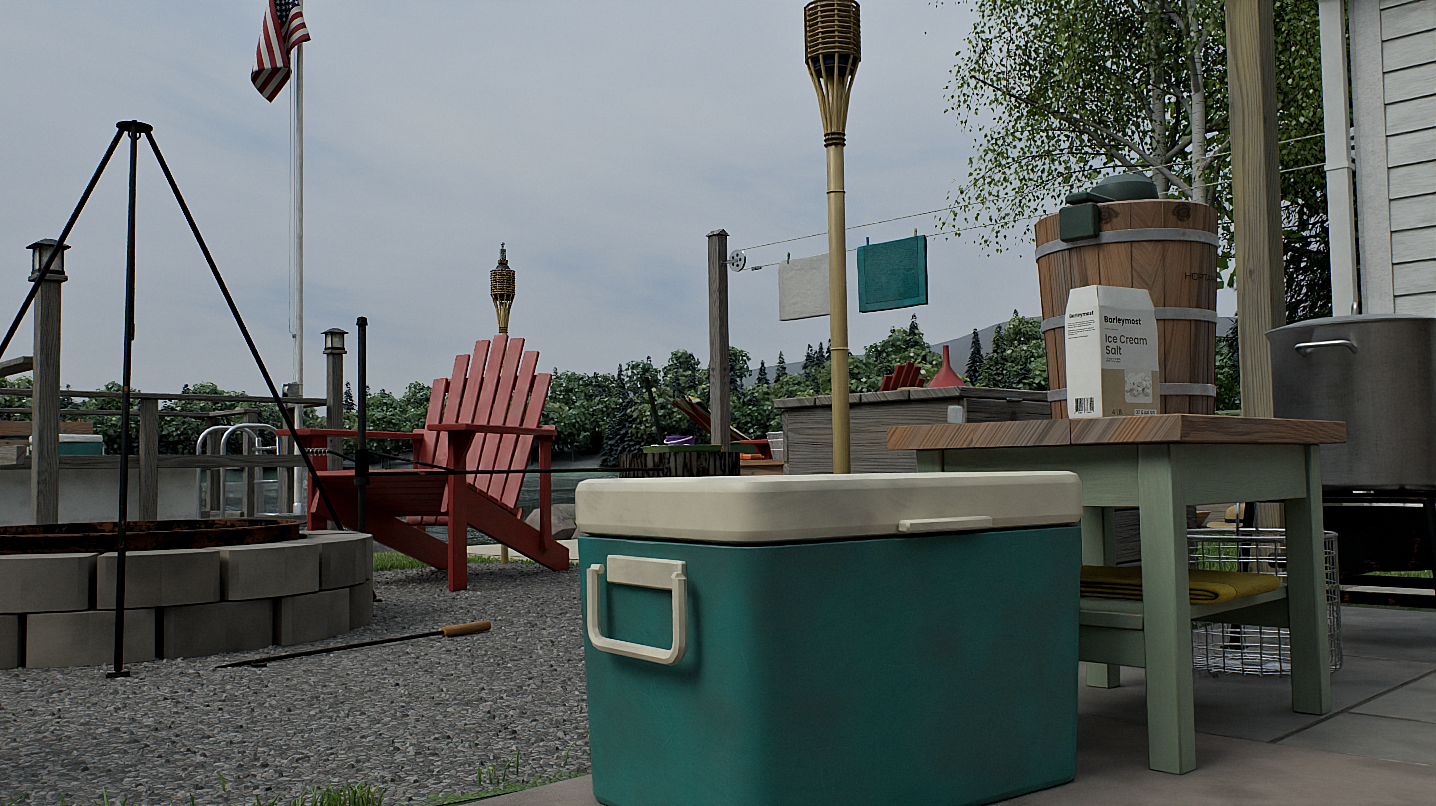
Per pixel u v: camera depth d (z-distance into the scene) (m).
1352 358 2.460
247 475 9.767
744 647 1.212
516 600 3.794
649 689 1.341
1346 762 1.580
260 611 2.812
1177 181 15.470
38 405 5.333
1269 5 3.120
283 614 2.864
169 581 2.668
